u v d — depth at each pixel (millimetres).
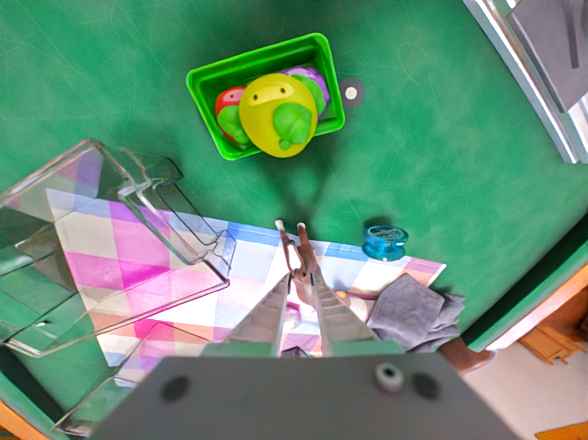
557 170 242
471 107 194
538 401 1284
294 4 143
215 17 142
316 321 325
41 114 159
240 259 259
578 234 284
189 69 157
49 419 393
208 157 194
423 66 172
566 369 1691
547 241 308
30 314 274
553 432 1070
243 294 291
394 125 197
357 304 273
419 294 306
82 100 158
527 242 303
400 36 160
